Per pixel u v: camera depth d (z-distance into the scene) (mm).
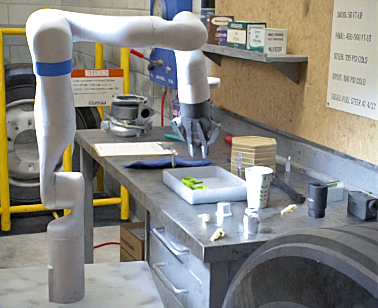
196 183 2201
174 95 3867
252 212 1822
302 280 1042
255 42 2533
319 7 2342
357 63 2149
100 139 2904
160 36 1494
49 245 1702
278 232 1761
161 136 2997
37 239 4285
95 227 4530
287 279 1087
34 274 1898
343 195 2119
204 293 1728
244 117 3009
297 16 2484
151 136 2992
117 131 2949
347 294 932
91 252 3201
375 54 2061
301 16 2457
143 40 1489
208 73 3370
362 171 2148
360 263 932
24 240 4264
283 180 2285
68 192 1654
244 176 2304
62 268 1696
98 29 1484
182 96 1609
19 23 6871
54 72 1449
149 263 2254
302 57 2417
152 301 1740
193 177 2258
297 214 1916
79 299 1735
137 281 1862
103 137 2948
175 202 2006
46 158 1589
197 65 1558
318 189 1865
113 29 1476
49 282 1713
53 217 4708
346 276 943
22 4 6843
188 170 2246
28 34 1430
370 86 2093
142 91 4449
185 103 1613
